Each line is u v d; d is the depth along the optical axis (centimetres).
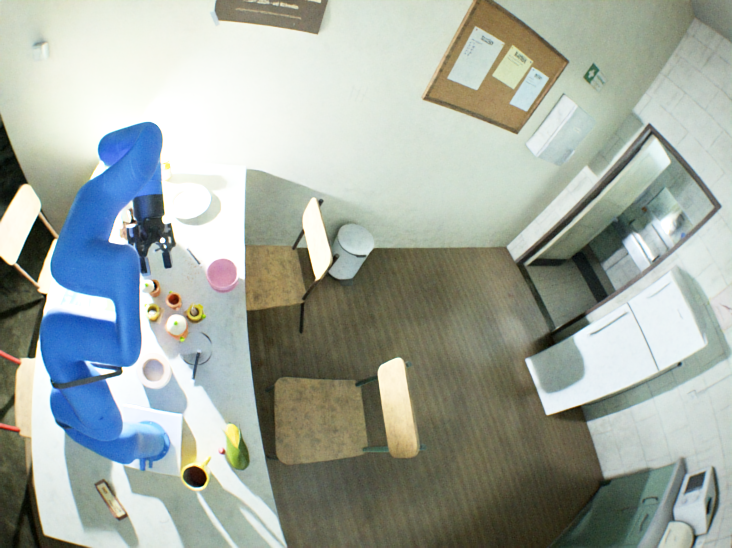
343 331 181.1
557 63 126.9
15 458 43.1
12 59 48.3
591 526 92.3
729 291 93.1
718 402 78.3
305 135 137.0
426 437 150.0
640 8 94.0
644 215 322.1
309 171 156.4
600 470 153.3
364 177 170.8
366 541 97.2
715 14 61.9
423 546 99.7
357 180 171.3
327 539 93.6
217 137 123.2
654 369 109.8
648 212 322.9
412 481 128.4
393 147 157.3
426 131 153.2
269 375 146.2
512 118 156.2
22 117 68.8
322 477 117.7
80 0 51.5
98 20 61.4
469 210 228.9
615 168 192.9
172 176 118.2
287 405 102.7
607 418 169.5
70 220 28.0
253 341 155.4
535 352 224.8
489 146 173.7
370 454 134.1
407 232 231.4
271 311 171.9
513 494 131.8
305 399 107.0
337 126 137.6
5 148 136.8
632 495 94.4
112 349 29.1
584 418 190.2
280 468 114.2
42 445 34.3
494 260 287.0
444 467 138.7
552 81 136.4
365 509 110.8
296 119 128.5
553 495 133.5
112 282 28.8
